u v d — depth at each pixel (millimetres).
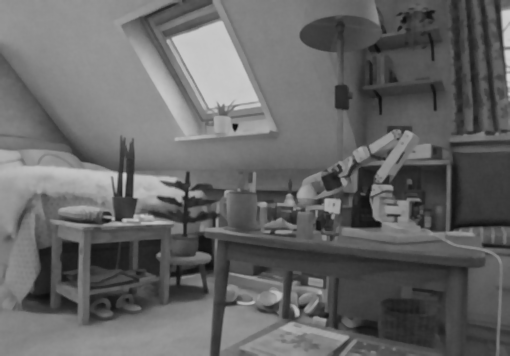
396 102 2162
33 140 3302
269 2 1691
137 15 2082
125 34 2239
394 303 1238
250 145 2502
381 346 926
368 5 1243
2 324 1312
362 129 2211
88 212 1508
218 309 871
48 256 1688
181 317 1622
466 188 1716
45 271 1671
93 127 3281
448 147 1964
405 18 2018
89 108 3078
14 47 2928
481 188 1694
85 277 1422
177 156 2994
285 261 792
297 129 2211
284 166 2504
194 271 2667
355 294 1394
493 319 1370
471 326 1432
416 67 2103
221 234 854
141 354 1191
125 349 1218
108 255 1995
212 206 2950
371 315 1351
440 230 1833
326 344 943
